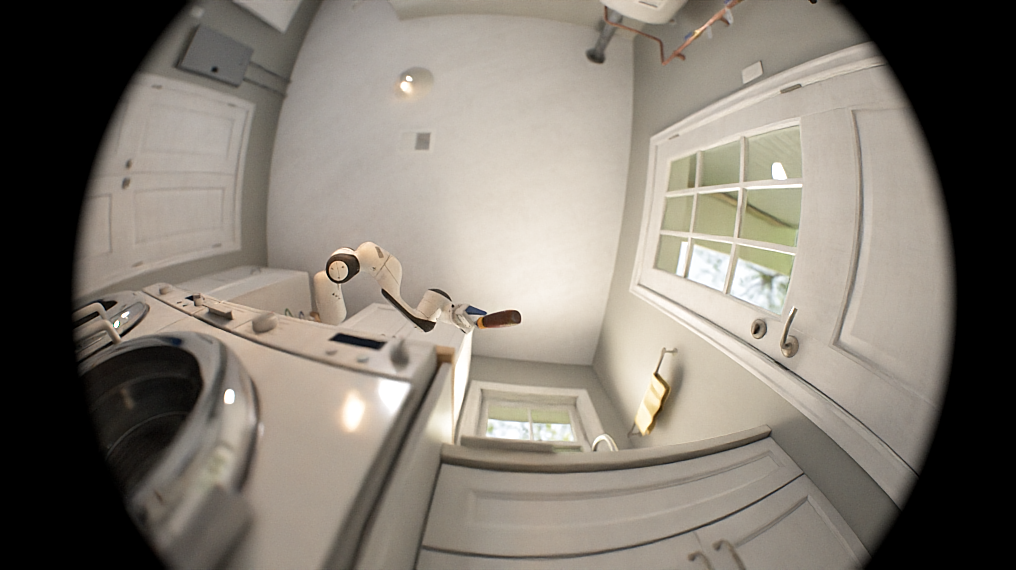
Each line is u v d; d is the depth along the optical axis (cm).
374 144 161.4
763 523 21.5
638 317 145.9
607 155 167.2
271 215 171.6
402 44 134.9
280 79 120.8
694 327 92.4
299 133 151.9
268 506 10.7
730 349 70.2
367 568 11.8
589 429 136.5
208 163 86.8
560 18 127.4
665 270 124.4
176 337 17.1
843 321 29.1
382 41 131.9
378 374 34.1
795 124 36.6
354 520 14.9
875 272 18.9
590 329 205.1
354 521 14.8
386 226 180.3
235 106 88.8
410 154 165.5
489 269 190.9
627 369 150.0
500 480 39.1
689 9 60.3
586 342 208.3
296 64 126.8
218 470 8.7
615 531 28.9
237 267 143.8
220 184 106.0
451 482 37.1
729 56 52.0
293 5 68.1
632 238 162.4
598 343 206.1
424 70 138.9
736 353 66.9
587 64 144.7
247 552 5.8
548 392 168.4
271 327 37.2
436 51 139.7
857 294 24.8
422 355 41.0
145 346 11.7
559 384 181.6
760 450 40.7
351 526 14.1
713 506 29.7
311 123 150.4
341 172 166.1
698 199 96.0
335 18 114.1
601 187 174.3
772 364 50.8
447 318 101.2
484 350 209.2
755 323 58.9
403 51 137.4
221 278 111.4
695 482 37.2
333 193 170.7
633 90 149.6
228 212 122.8
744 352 63.4
